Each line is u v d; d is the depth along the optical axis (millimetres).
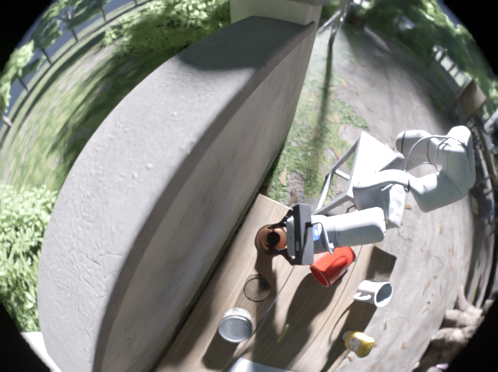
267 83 422
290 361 363
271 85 461
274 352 382
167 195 220
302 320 425
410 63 2724
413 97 1936
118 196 198
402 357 612
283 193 1325
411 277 1017
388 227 707
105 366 142
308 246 323
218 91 257
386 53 2611
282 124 982
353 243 312
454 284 827
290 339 400
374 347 791
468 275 774
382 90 1870
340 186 1342
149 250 265
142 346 373
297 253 327
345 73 1934
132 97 265
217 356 375
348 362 769
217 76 273
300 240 325
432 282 942
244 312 413
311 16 402
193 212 388
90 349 101
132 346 291
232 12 444
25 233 635
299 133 1507
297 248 329
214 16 1898
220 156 387
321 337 394
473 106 1009
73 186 203
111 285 159
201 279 899
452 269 928
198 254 594
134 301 260
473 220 1103
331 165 1407
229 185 566
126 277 185
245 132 464
